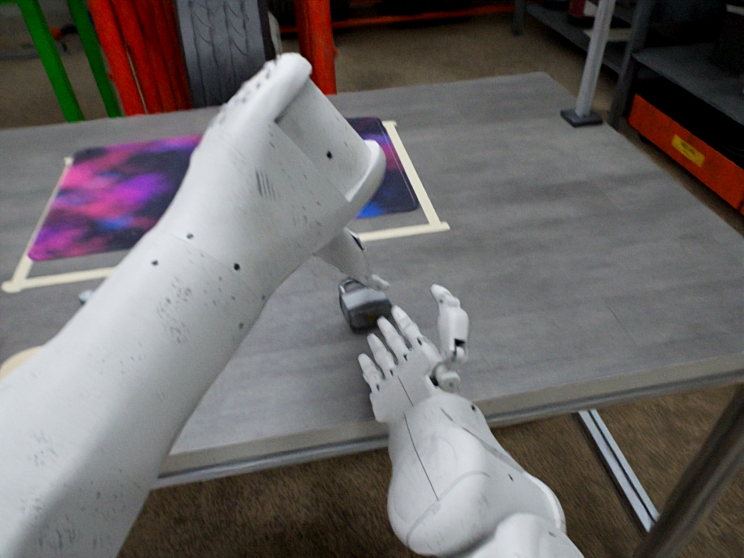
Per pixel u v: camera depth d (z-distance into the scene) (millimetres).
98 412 250
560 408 643
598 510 1305
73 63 3902
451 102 1175
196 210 304
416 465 352
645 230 802
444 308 469
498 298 704
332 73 1602
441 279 737
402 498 344
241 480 1400
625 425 1478
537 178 924
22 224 880
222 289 292
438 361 460
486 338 652
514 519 295
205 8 1568
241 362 639
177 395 278
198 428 572
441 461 336
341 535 1284
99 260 799
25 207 919
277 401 595
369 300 668
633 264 745
